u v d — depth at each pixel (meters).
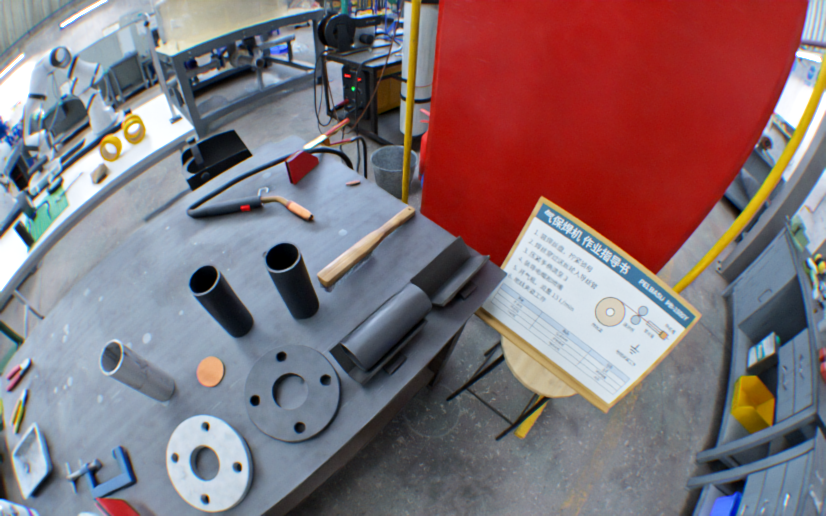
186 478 0.327
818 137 0.533
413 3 0.613
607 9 0.361
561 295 0.629
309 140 2.307
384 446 1.069
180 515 0.296
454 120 0.804
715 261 1.777
